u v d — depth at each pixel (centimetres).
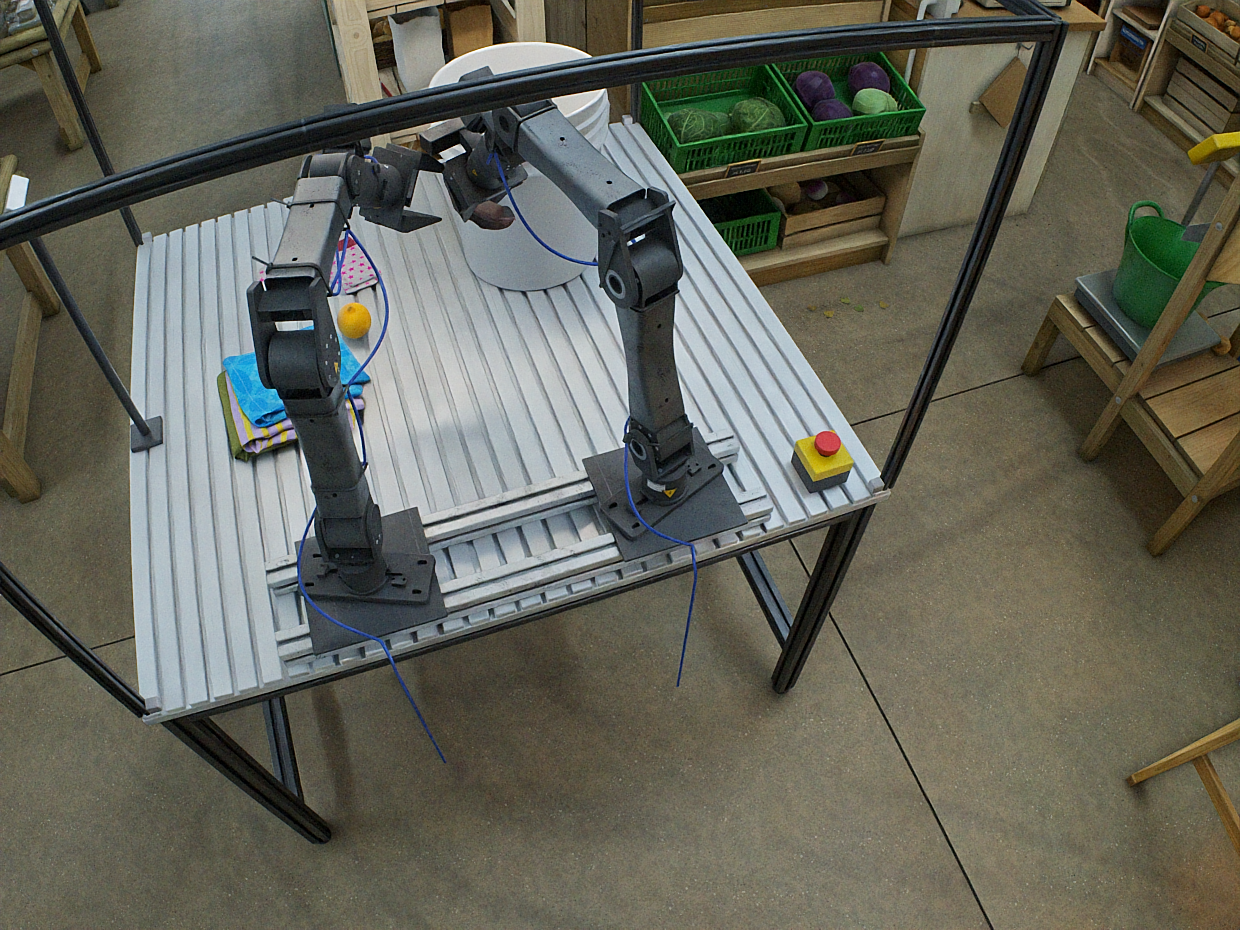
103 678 100.4
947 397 257.7
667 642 210.4
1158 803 181.3
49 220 54.5
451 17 194.1
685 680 204.5
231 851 178.2
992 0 236.9
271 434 136.3
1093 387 260.4
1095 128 358.7
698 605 216.4
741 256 277.9
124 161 343.2
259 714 198.3
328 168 98.0
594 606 216.3
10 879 169.2
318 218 93.8
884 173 274.9
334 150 104.3
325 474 102.9
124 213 165.0
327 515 106.5
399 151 116.2
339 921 170.2
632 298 98.0
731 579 220.7
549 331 154.1
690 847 181.1
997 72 252.8
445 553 128.7
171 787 186.3
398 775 190.4
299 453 139.8
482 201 119.0
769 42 64.5
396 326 155.3
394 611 116.4
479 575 120.5
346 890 174.4
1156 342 201.5
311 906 171.9
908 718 197.7
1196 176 340.7
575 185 96.5
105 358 124.6
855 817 184.1
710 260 165.6
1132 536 226.8
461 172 116.4
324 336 89.8
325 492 104.4
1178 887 168.5
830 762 192.0
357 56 171.4
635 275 97.5
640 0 169.9
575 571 121.8
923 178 281.9
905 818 183.5
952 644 208.9
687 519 125.2
